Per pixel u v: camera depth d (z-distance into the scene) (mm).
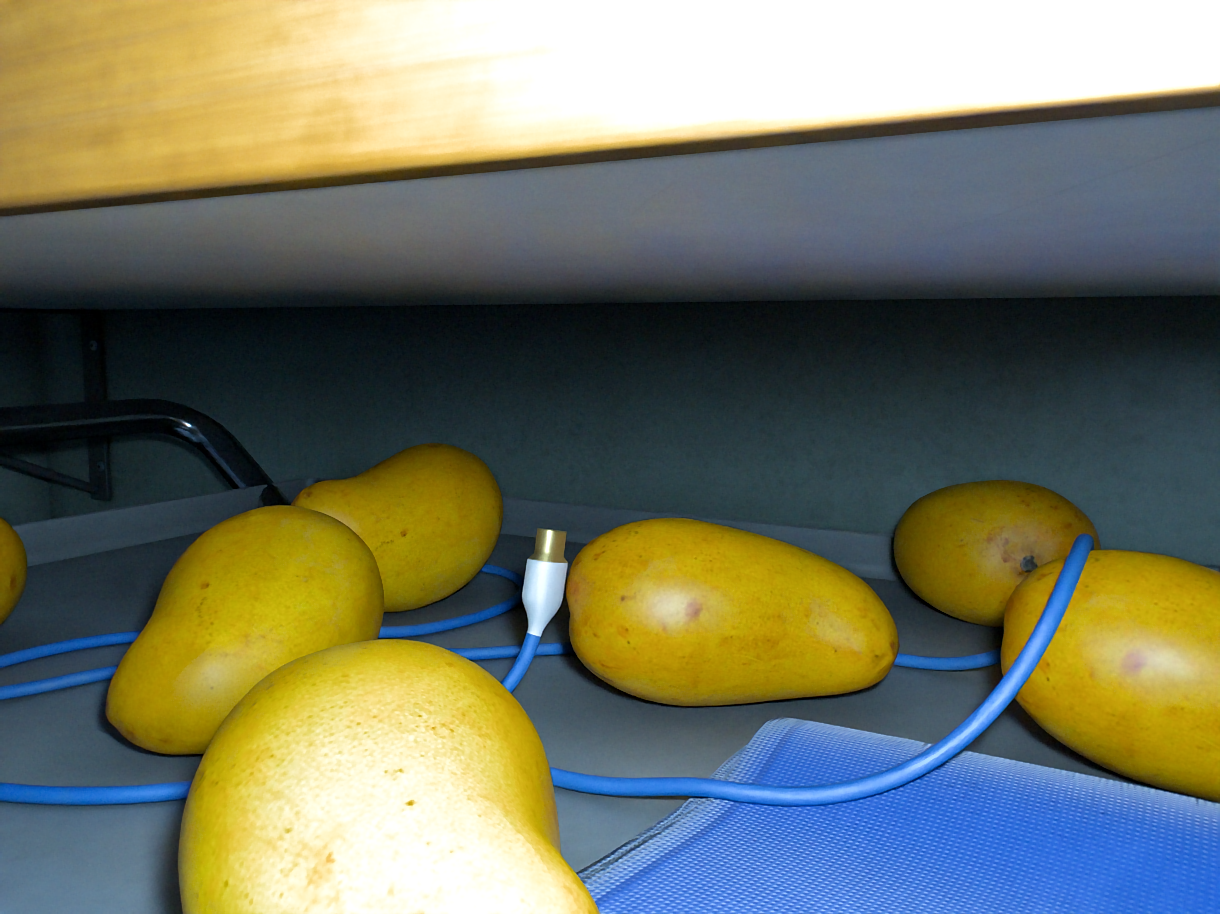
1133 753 271
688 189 115
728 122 84
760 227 159
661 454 632
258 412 804
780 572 333
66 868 249
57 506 948
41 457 944
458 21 95
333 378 761
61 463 938
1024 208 133
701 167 99
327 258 230
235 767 183
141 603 488
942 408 546
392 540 440
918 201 126
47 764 308
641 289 412
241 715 200
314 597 322
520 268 268
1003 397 531
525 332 673
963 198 123
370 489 444
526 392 677
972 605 424
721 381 607
